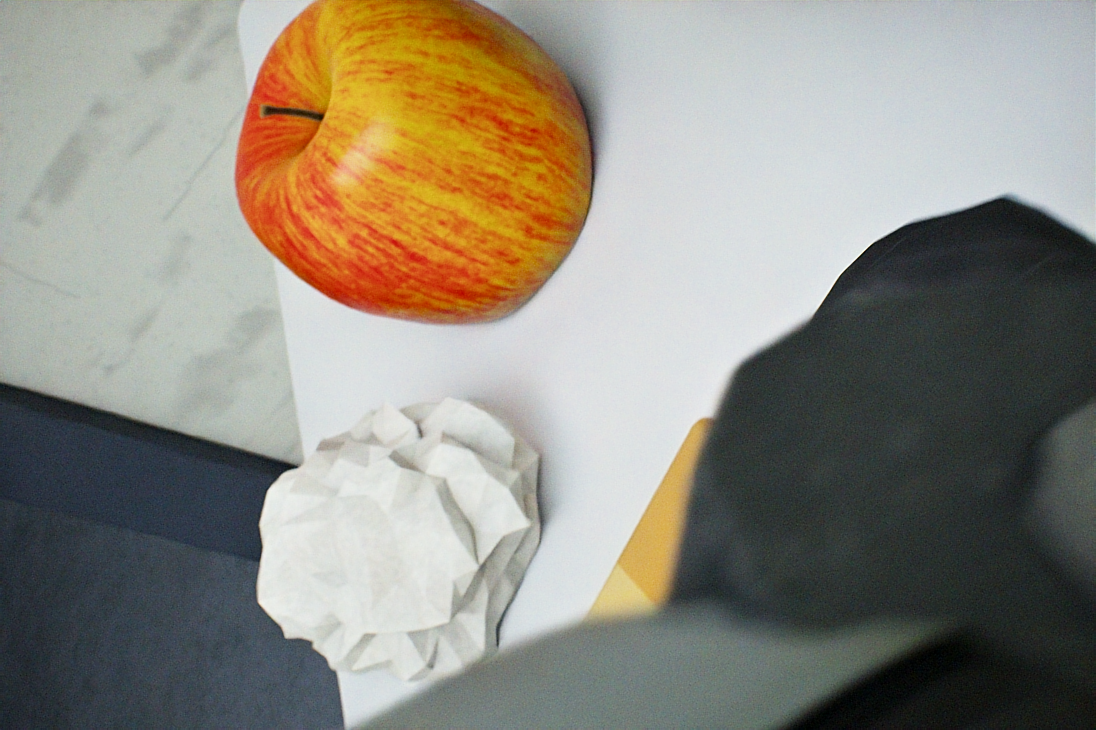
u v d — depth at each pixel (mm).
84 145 698
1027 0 372
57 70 671
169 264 751
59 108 683
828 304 100
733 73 435
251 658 2003
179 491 836
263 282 768
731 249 419
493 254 446
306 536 431
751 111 427
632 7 472
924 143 383
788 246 406
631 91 463
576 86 481
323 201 435
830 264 394
